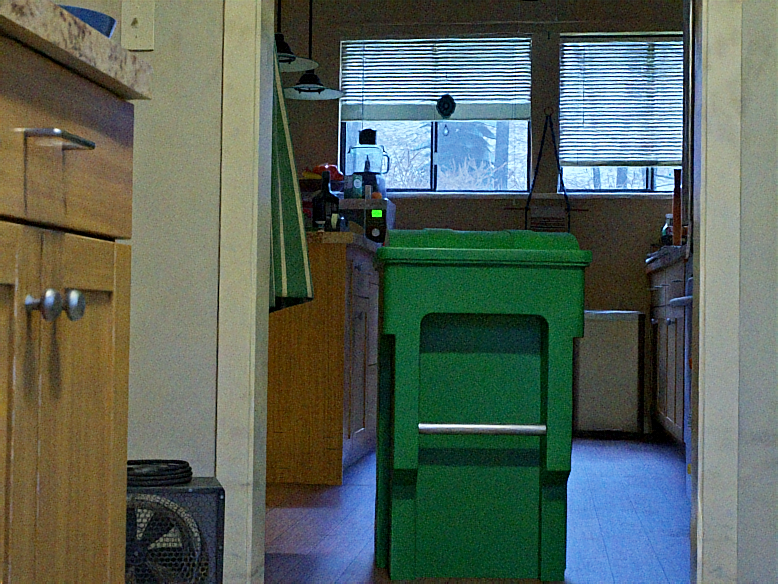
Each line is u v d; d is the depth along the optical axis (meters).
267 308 2.667
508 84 7.191
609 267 7.104
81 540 1.391
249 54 2.561
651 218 7.083
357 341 5.019
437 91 7.242
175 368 2.578
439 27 7.240
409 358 2.905
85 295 1.394
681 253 5.217
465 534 3.004
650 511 4.108
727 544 2.421
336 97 6.791
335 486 4.601
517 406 3.015
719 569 2.422
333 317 4.658
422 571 2.999
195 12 2.592
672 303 3.640
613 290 7.098
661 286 6.356
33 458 1.240
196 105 2.587
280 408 4.674
